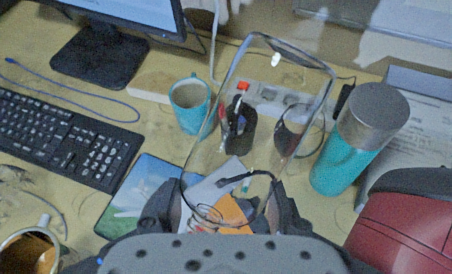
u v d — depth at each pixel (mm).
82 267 141
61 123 634
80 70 718
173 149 620
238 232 302
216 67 724
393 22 582
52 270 382
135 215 553
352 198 557
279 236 130
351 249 225
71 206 569
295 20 674
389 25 590
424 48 611
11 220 560
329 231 529
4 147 622
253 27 735
